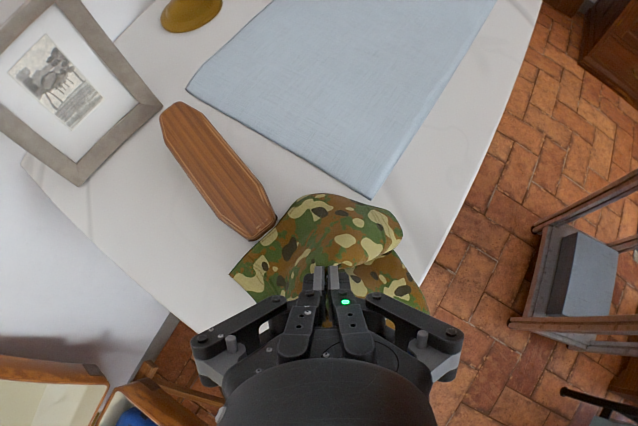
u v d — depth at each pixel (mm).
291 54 357
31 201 412
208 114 349
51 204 454
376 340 139
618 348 777
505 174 1274
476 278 1176
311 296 179
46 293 520
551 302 969
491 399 1052
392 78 339
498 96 334
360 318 146
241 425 74
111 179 338
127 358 952
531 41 1462
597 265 909
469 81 341
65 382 452
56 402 494
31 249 448
